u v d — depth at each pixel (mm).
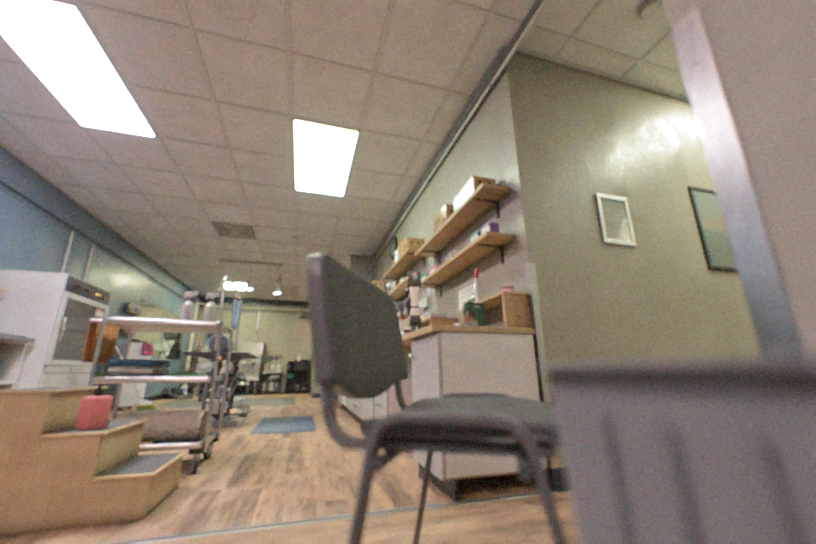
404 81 2527
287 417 4182
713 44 532
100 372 5052
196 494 1566
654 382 211
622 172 2282
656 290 2092
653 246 2184
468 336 1669
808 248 416
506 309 1784
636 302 2020
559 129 2216
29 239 3611
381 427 497
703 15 549
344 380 623
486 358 1666
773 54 460
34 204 3645
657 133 2502
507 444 478
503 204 2156
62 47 2242
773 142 455
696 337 2086
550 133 2182
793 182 433
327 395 581
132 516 1291
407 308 2546
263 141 3181
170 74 2464
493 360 1674
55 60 2334
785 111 445
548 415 733
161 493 1457
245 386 9282
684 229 2313
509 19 2086
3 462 1230
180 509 1395
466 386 1601
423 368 1780
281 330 9909
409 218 4198
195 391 8515
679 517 191
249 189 4012
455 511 1362
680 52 579
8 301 3188
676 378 199
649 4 1973
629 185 2269
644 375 217
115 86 2548
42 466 1256
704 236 2333
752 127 477
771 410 158
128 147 3257
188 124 2960
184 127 2996
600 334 1885
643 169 2352
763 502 160
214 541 1128
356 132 3048
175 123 2947
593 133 2301
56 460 1271
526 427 465
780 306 436
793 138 436
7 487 1216
